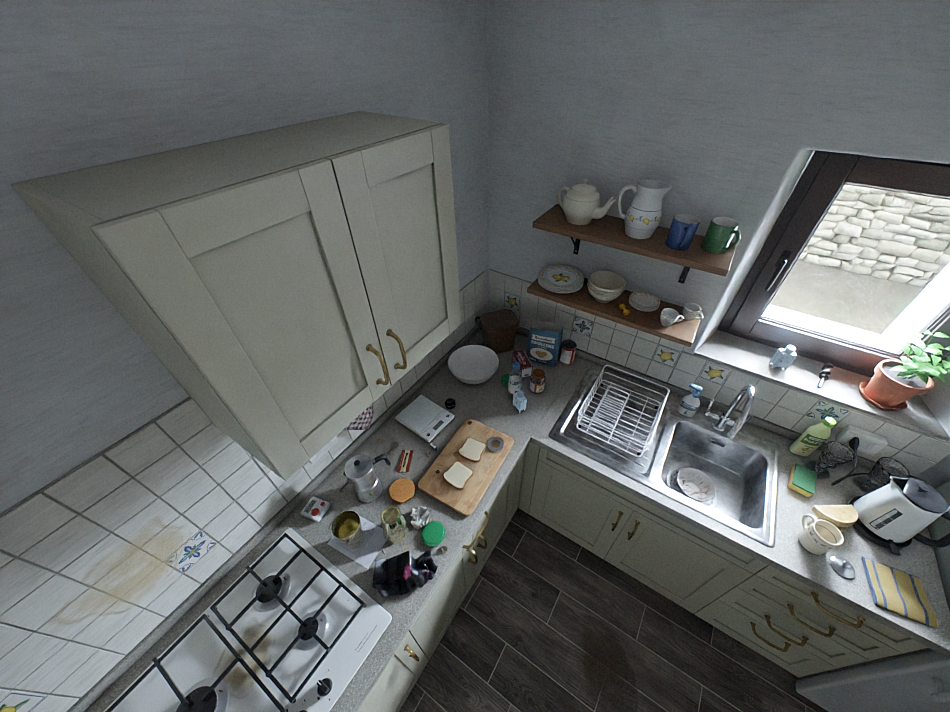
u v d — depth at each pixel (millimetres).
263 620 1097
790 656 1548
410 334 1086
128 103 642
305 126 863
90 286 684
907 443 1346
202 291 569
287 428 811
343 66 928
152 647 1054
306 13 818
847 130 989
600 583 1963
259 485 1183
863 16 873
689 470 1587
